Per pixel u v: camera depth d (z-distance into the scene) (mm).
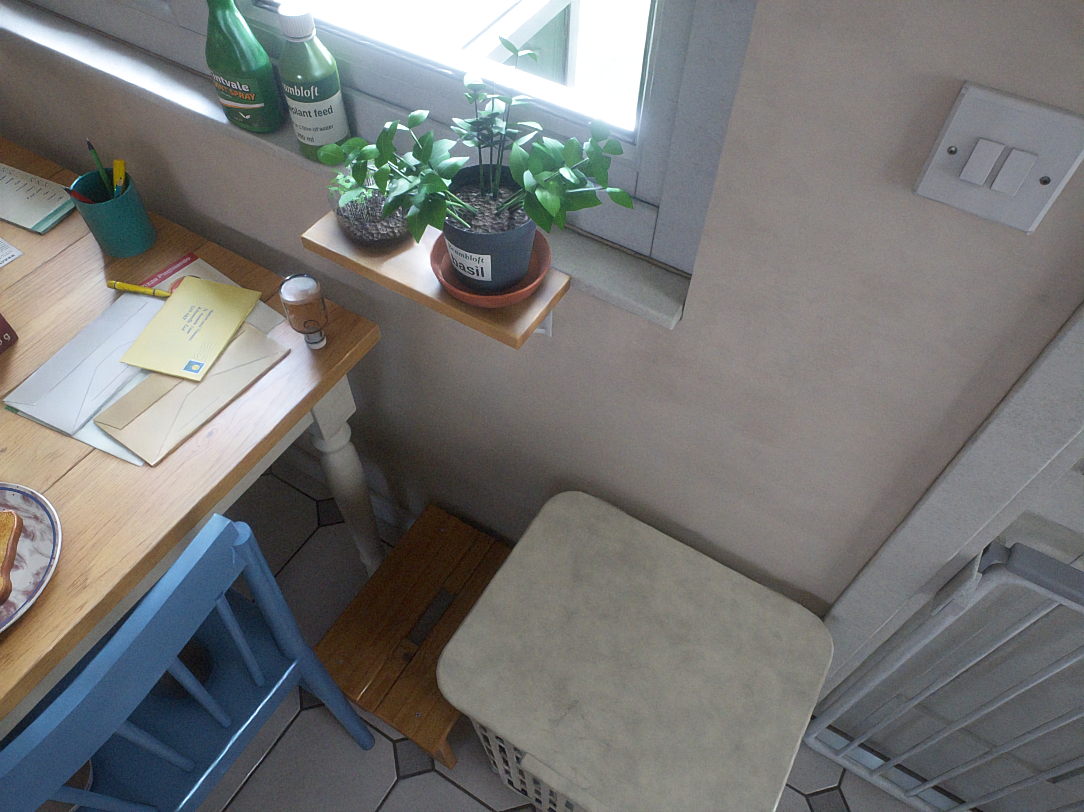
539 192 654
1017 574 797
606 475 1089
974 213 548
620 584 1016
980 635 1050
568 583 1015
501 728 904
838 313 682
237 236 1178
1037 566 789
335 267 1087
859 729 1410
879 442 764
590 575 1023
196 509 882
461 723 1454
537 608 994
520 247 736
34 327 1033
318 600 1594
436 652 1294
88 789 933
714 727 911
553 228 848
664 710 921
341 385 1114
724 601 1005
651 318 785
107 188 1087
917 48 502
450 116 846
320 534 1684
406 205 676
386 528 1696
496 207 732
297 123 873
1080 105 476
